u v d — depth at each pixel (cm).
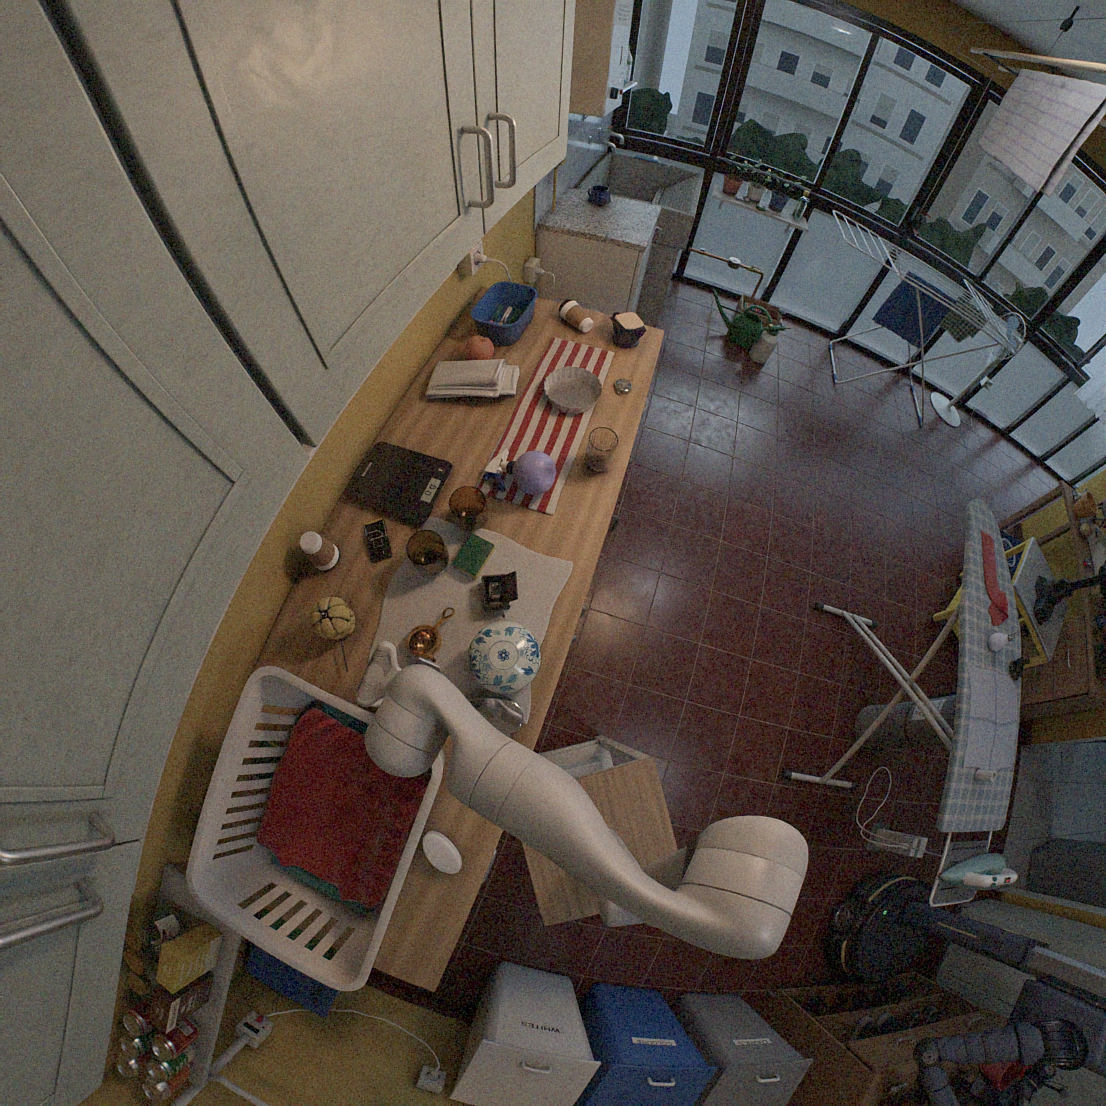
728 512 196.0
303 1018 65.9
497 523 92.9
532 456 87.7
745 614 175.1
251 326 23.9
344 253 29.5
